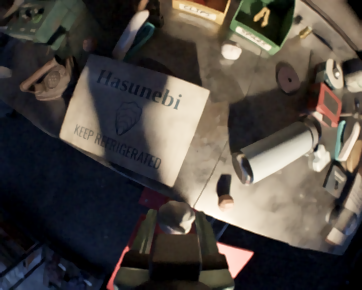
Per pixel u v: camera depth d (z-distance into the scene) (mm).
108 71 354
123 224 1377
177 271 89
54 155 1413
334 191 358
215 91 409
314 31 344
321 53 357
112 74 353
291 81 370
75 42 439
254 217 412
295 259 1224
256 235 1267
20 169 1473
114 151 361
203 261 114
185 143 345
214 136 415
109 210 1382
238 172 367
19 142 1458
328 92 314
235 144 410
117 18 423
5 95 478
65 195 1421
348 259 1084
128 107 353
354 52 253
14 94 472
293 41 371
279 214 404
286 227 402
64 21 394
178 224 209
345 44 264
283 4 320
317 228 387
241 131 407
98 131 362
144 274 101
